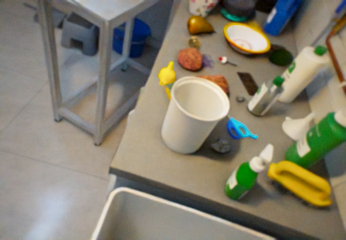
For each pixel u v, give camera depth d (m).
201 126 0.615
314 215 0.707
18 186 1.424
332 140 0.665
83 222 1.386
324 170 0.823
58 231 1.335
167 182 0.649
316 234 0.673
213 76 0.890
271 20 1.301
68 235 1.334
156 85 0.874
